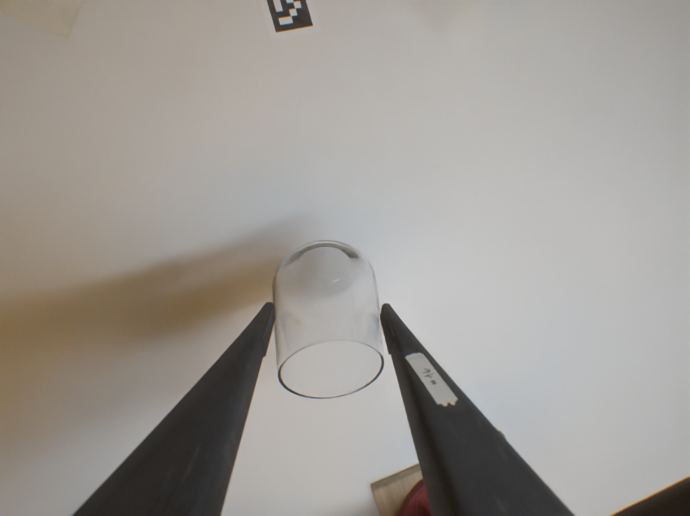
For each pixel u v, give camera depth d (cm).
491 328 37.6
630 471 41.9
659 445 42.5
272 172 32.7
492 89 36.4
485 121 36.4
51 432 30.4
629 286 40.6
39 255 29.6
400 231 35.3
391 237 35.1
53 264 29.8
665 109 40.4
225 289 32.4
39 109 29.1
